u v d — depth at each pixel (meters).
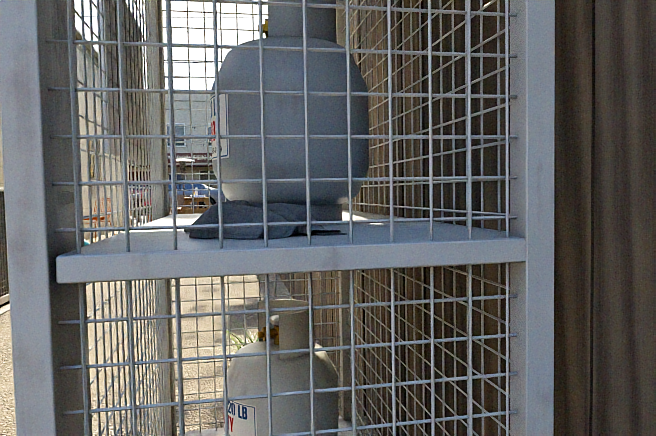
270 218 0.712
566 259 0.718
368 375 1.801
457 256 0.619
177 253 0.561
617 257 0.621
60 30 0.645
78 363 0.682
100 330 3.253
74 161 0.550
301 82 0.878
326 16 0.967
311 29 0.944
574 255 0.701
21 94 0.523
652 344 0.573
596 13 0.645
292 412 1.260
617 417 0.628
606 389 0.645
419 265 0.611
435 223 0.946
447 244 0.616
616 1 0.611
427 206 1.220
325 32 0.965
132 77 1.167
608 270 0.637
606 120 0.633
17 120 0.523
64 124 0.652
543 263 0.638
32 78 0.524
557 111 0.729
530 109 0.626
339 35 1.667
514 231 0.658
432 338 0.633
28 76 0.523
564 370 0.729
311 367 0.607
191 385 2.289
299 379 1.282
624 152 0.606
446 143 1.104
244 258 0.573
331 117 0.900
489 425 0.945
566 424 0.728
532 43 0.622
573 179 0.699
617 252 0.621
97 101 11.053
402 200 1.383
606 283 0.641
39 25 0.527
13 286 0.530
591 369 0.678
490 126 0.912
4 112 0.521
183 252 0.562
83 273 0.543
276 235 0.710
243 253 0.573
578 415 0.702
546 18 0.624
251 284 4.797
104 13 0.917
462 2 1.004
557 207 0.735
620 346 0.620
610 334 0.636
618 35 0.610
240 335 3.081
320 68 0.895
